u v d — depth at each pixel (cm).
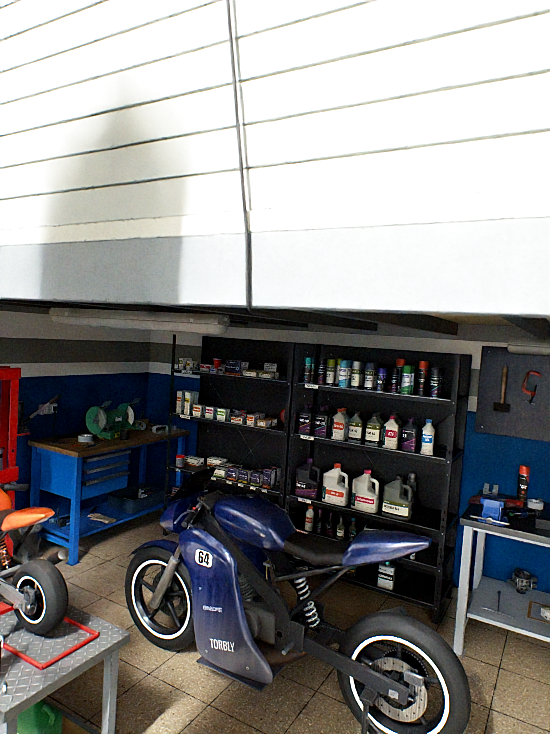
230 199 108.8
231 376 420.8
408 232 89.0
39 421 423.5
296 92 100.7
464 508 376.4
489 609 315.7
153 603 288.2
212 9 110.2
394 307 90.5
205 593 260.9
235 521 255.2
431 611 358.0
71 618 216.7
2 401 371.1
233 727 241.0
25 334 406.1
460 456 375.0
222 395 480.6
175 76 115.6
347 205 94.5
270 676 244.9
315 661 294.3
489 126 83.4
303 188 100.2
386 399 402.2
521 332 349.1
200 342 494.7
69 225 132.4
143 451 518.3
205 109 111.7
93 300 128.6
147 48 119.7
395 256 90.2
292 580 266.9
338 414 377.4
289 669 285.7
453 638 326.5
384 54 91.8
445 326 333.6
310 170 99.4
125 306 253.3
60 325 433.0
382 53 92.0
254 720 246.2
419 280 88.2
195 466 461.3
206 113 111.6
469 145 84.9
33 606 193.8
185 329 261.9
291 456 393.9
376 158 92.8
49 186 137.9
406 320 255.0
